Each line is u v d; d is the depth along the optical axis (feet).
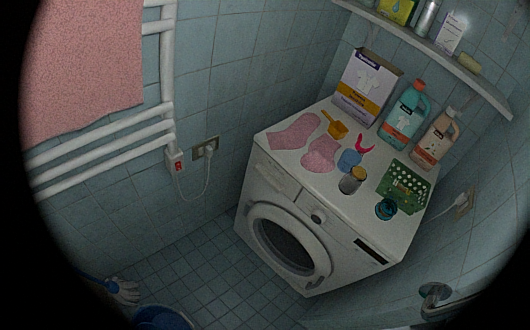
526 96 1.519
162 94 1.536
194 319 2.518
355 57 2.857
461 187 2.103
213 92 2.262
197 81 2.017
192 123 2.286
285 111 3.695
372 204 2.134
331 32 3.247
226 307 2.888
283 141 2.499
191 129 2.326
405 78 3.108
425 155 2.636
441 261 1.344
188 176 2.767
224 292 3.114
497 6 1.843
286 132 2.616
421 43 2.077
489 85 2.032
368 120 3.015
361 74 2.879
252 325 2.717
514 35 1.796
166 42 1.291
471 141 2.623
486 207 1.290
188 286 2.992
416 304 1.110
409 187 2.363
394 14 2.443
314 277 2.478
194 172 2.819
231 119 2.763
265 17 2.151
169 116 1.663
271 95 3.106
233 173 3.666
